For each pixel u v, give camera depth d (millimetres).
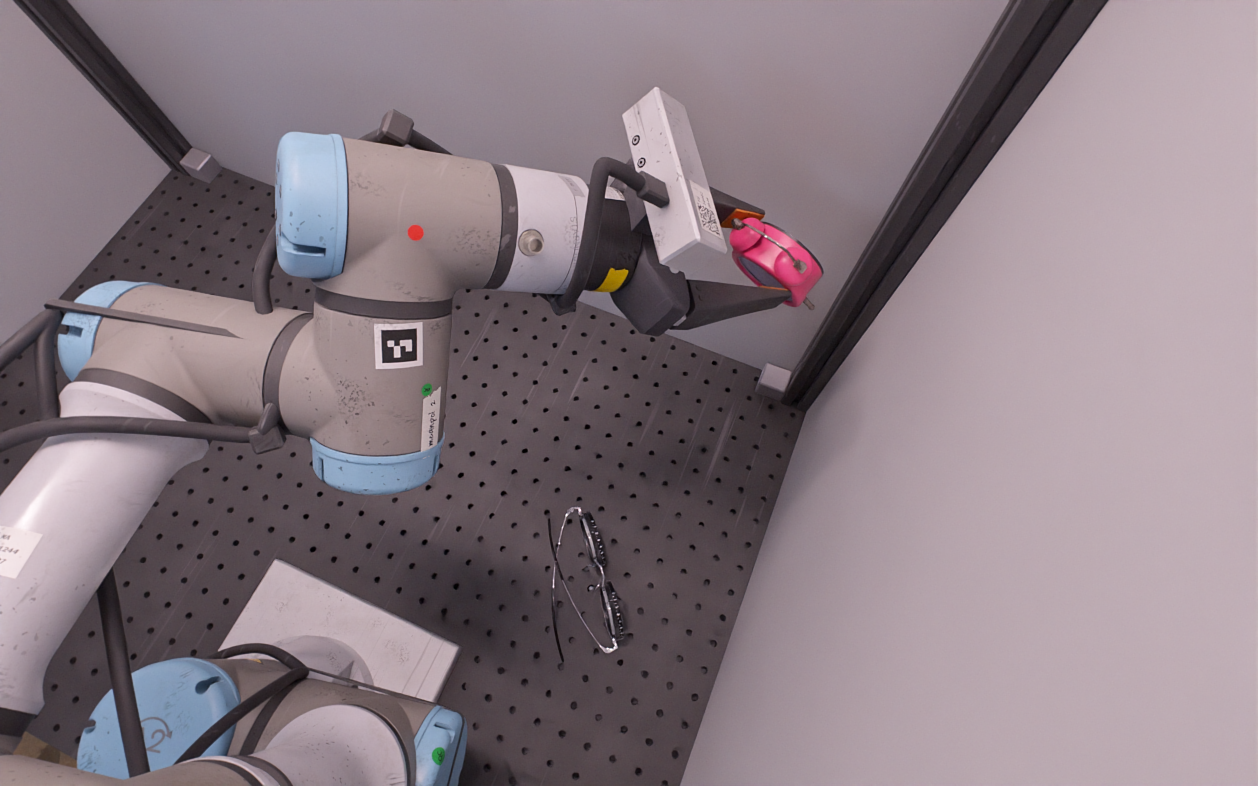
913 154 401
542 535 661
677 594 638
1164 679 108
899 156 407
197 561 651
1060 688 133
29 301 738
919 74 355
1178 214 157
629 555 653
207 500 675
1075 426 166
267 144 737
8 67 640
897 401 348
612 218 335
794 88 394
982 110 333
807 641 340
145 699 404
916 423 300
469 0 437
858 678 247
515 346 744
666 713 598
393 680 594
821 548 391
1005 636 160
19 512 259
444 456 693
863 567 295
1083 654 130
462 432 703
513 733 592
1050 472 169
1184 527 117
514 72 479
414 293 292
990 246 293
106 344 303
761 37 374
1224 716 95
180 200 824
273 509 671
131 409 287
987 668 162
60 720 596
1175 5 202
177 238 801
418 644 606
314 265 276
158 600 637
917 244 424
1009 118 324
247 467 688
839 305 517
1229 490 110
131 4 602
